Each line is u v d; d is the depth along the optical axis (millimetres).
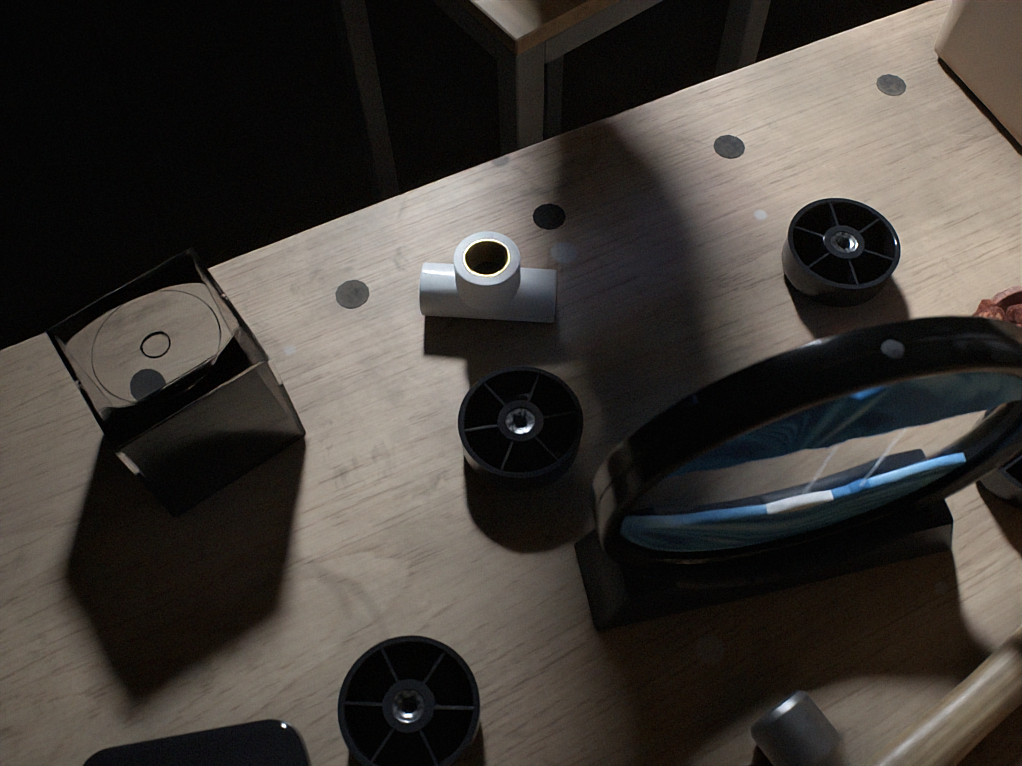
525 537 461
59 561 459
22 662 436
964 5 560
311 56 1850
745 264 532
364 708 408
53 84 1837
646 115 586
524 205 555
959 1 563
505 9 729
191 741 402
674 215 549
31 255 1642
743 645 434
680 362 504
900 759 388
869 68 601
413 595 449
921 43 612
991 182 556
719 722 418
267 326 520
